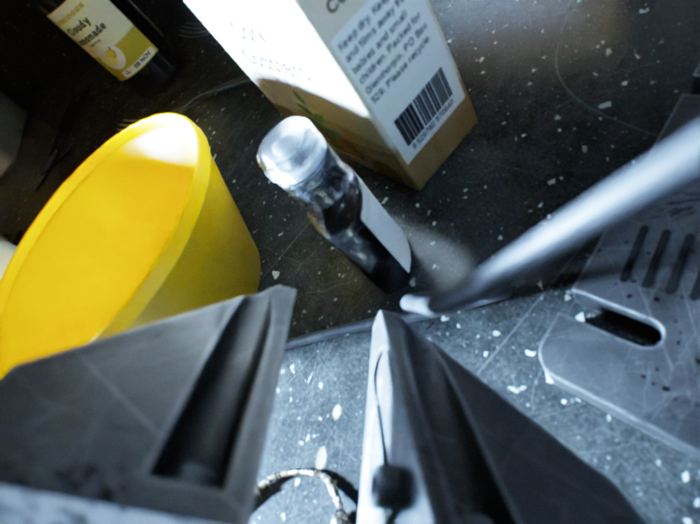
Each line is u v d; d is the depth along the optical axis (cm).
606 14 19.0
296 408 17.3
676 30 16.8
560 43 19.5
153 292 14.6
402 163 18.0
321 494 15.1
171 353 6.3
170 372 5.9
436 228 18.1
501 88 20.0
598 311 13.4
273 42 16.1
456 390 7.6
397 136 17.2
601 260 13.1
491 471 5.9
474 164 18.7
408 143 17.7
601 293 12.6
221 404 6.4
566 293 14.2
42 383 5.0
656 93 16.0
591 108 17.1
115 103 47.7
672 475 10.8
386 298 17.7
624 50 17.6
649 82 16.3
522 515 5.2
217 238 17.3
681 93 15.5
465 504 6.0
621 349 11.7
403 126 17.1
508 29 21.7
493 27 22.3
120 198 23.8
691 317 11.2
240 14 16.1
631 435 11.6
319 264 20.4
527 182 16.9
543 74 19.1
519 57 20.4
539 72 19.3
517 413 7.4
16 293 20.9
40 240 22.4
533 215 16.2
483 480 6.0
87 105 53.0
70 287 22.7
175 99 39.3
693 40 16.3
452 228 17.7
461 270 16.6
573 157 16.5
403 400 6.8
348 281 19.1
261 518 15.8
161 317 15.8
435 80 17.0
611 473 11.4
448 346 15.4
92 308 22.9
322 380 17.3
